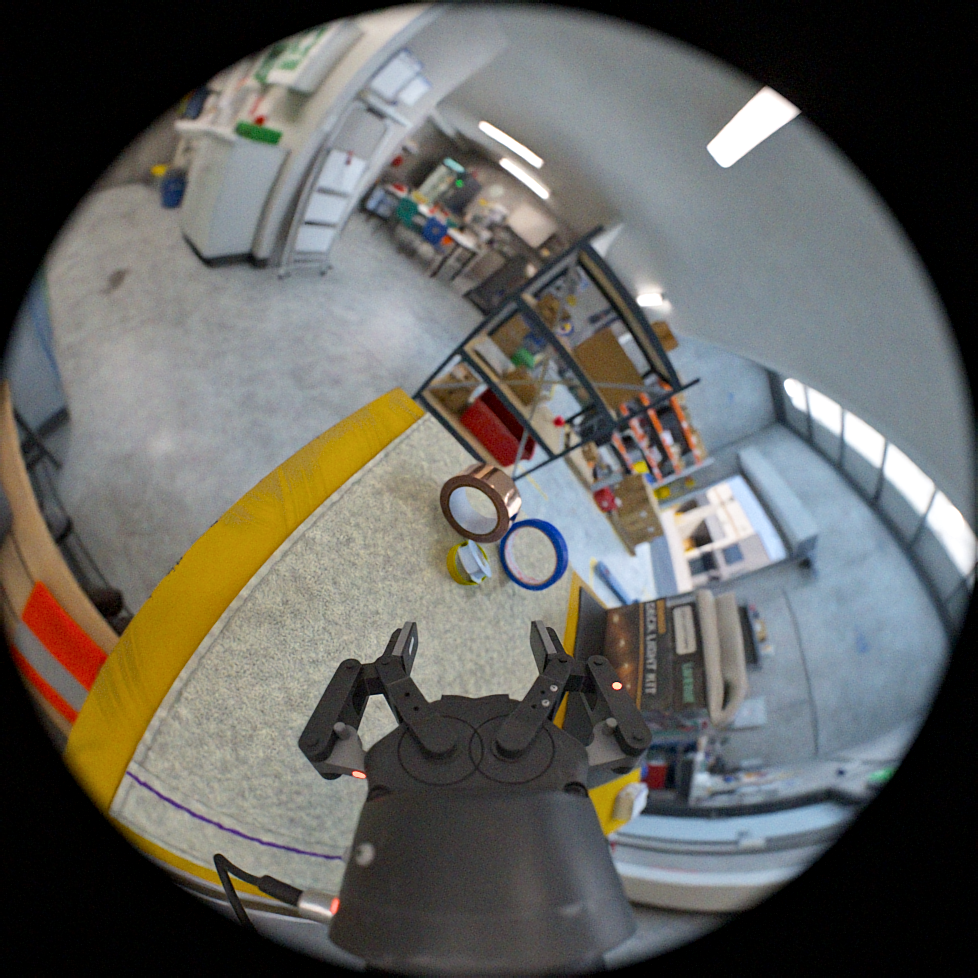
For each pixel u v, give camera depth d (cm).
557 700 8.9
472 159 264.6
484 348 135.1
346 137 45.9
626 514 363.0
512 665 28.6
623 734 6.1
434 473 32.9
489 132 142.2
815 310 40.3
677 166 45.7
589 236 69.9
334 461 23.9
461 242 244.7
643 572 437.1
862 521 135.1
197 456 62.8
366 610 20.1
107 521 28.4
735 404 441.2
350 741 6.4
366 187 99.1
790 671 146.7
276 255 102.8
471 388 159.8
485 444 172.0
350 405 127.8
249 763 7.1
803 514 230.4
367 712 15.6
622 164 78.6
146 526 41.4
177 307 55.4
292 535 18.0
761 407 407.3
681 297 193.1
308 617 16.4
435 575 26.9
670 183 63.9
